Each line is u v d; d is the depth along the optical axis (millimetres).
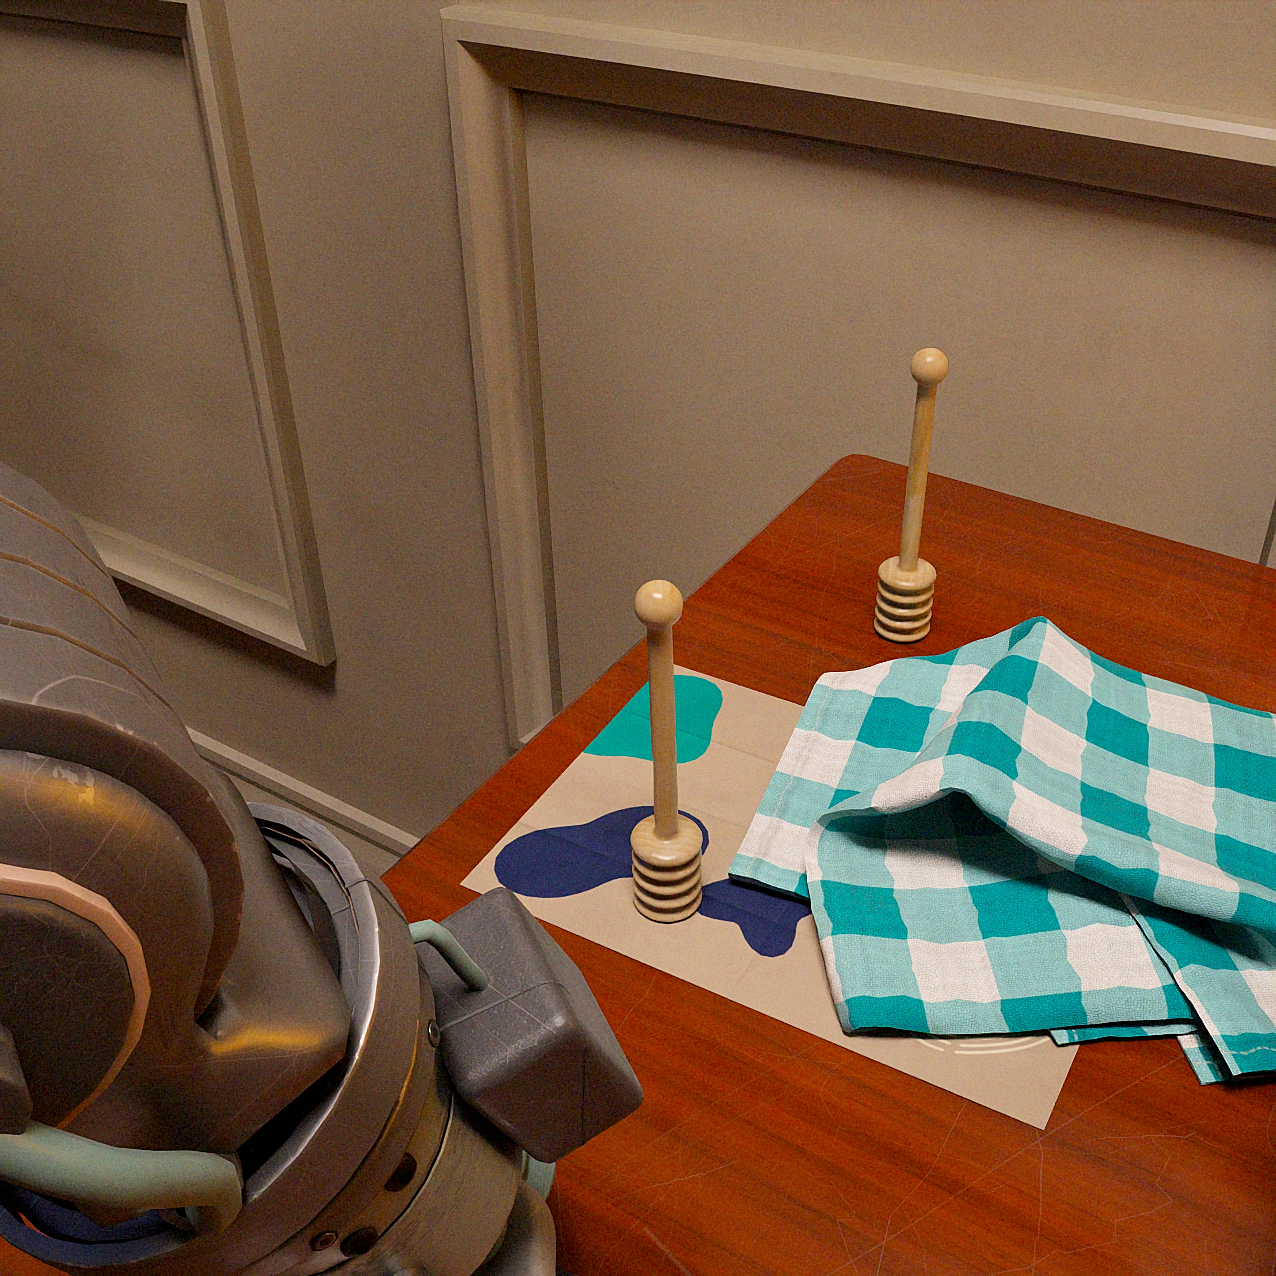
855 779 465
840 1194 348
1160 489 632
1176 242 574
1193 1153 354
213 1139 174
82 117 907
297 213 843
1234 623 534
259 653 1110
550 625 899
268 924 190
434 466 889
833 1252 336
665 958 410
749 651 527
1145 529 646
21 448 1155
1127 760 443
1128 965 388
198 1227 174
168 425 1024
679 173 686
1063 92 562
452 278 802
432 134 757
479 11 694
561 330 777
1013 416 654
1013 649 463
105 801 138
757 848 439
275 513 994
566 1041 224
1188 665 514
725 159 669
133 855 142
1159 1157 354
